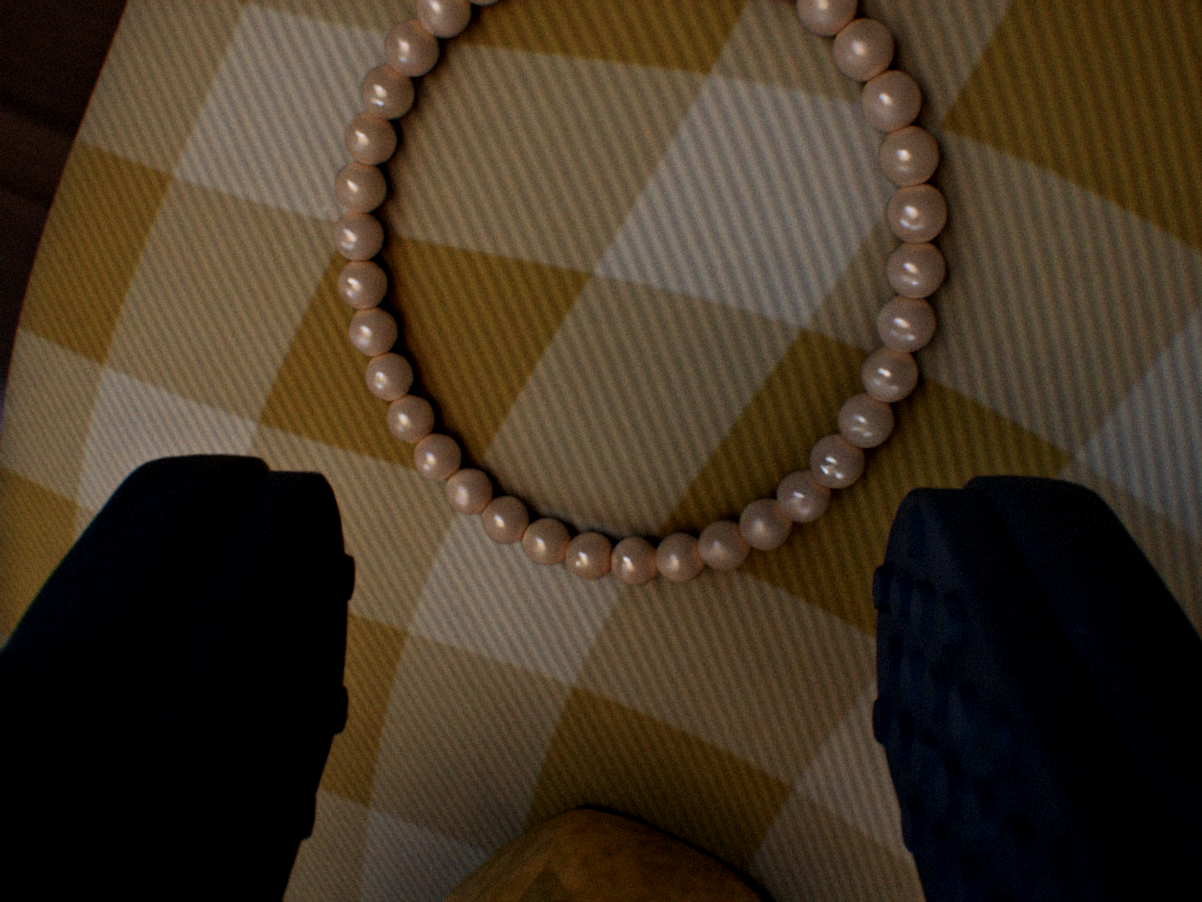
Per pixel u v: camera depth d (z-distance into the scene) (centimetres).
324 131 13.5
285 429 15.0
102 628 5.2
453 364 13.9
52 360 15.8
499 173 13.0
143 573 5.5
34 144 15.0
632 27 12.1
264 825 5.8
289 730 6.2
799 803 14.3
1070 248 11.4
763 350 12.7
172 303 14.9
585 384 13.4
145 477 6.4
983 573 5.8
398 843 16.5
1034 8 10.9
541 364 13.5
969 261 11.7
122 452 15.9
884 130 11.2
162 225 14.6
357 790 16.5
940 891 6.0
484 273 13.5
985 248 11.6
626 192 12.6
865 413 12.0
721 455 13.2
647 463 13.5
